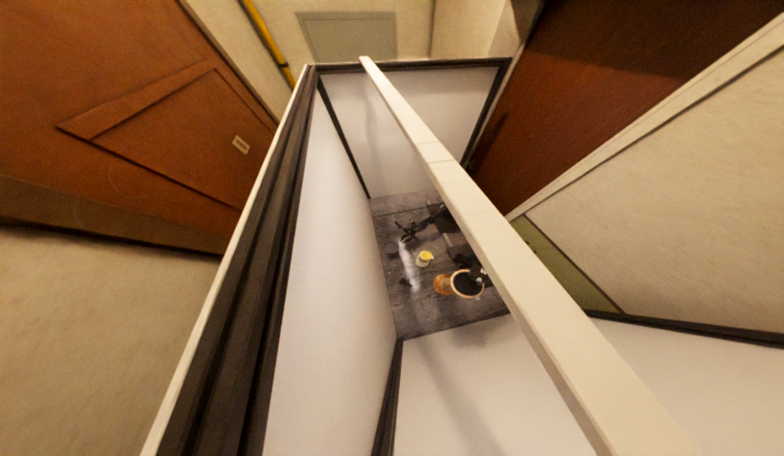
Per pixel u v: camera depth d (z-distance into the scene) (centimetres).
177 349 26.3
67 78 23.7
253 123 64.0
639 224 49.5
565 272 77.0
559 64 68.8
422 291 96.7
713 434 20.4
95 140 24.0
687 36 42.7
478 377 41.3
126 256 24.3
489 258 11.0
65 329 18.5
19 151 18.7
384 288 88.0
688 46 43.0
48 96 21.7
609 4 52.5
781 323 34.5
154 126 32.1
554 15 65.5
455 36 95.9
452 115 86.4
